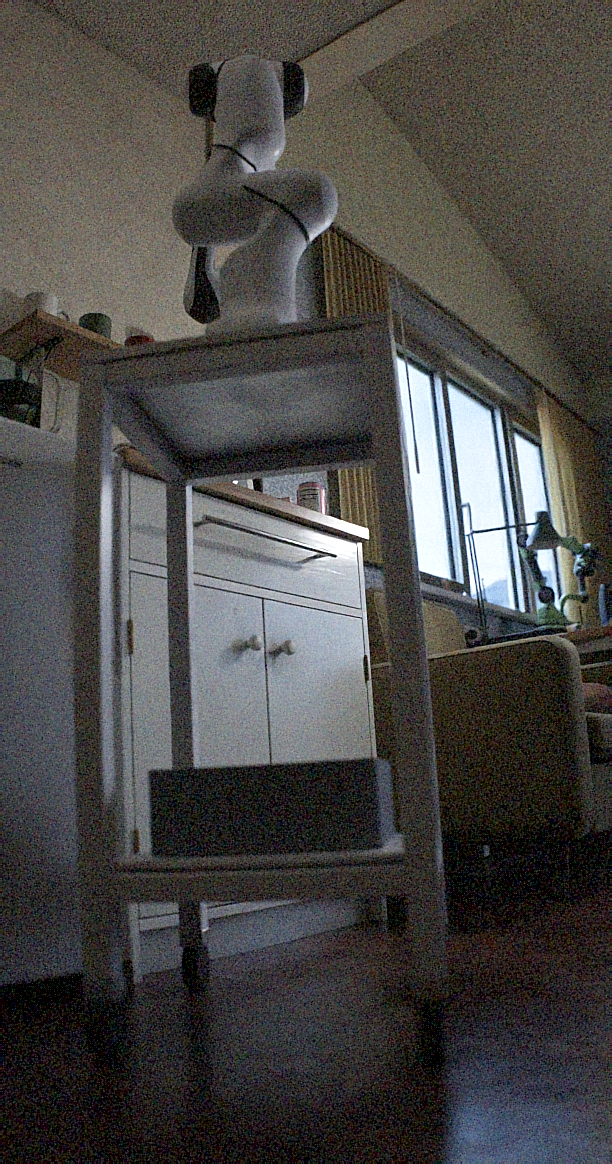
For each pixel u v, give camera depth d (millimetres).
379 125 3738
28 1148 589
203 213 1239
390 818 1082
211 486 1569
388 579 915
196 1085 756
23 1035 926
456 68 3549
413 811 854
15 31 2057
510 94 3621
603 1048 770
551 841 1839
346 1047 866
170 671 1291
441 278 3872
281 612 1687
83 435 1013
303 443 1329
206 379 1034
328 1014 1013
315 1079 764
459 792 1962
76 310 2079
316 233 1269
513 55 3442
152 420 1212
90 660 945
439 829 1178
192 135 2598
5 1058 831
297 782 947
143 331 2257
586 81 3488
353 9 2259
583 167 3907
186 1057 850
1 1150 581
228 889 865
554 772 1830
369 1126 634
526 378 4342
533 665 1904
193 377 1027
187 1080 772
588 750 1887
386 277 3311
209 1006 1079
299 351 996
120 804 1239
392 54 2430
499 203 4191
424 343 3718
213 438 1289
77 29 2247
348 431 1294
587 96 3557
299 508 1767
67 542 1261
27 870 1091
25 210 1997
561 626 3535
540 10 3223
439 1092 702
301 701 1680
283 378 1114
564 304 4728
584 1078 692
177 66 2442
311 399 1180
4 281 1912
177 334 2363
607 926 1428
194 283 1567
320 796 940
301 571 1763
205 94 1360
